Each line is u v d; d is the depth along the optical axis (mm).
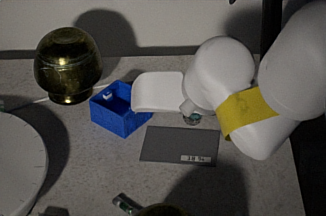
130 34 1603
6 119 1258
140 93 1014
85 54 1318
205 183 1191
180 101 1007
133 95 1041
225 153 1250
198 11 1573
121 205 1141
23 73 1460
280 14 1232
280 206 1145
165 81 1014
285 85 680
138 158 1245
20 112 1357
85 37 1338
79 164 1236
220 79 869
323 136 1862
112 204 1158
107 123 1300
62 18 1581
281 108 732
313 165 1826
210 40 889
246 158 1238
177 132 1295
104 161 1241
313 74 626
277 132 859
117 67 1469
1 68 1477
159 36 1606
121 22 1587
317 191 1960
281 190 1174
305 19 633
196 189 1180
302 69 631
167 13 1575
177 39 1610
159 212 977
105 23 1588
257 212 1136
